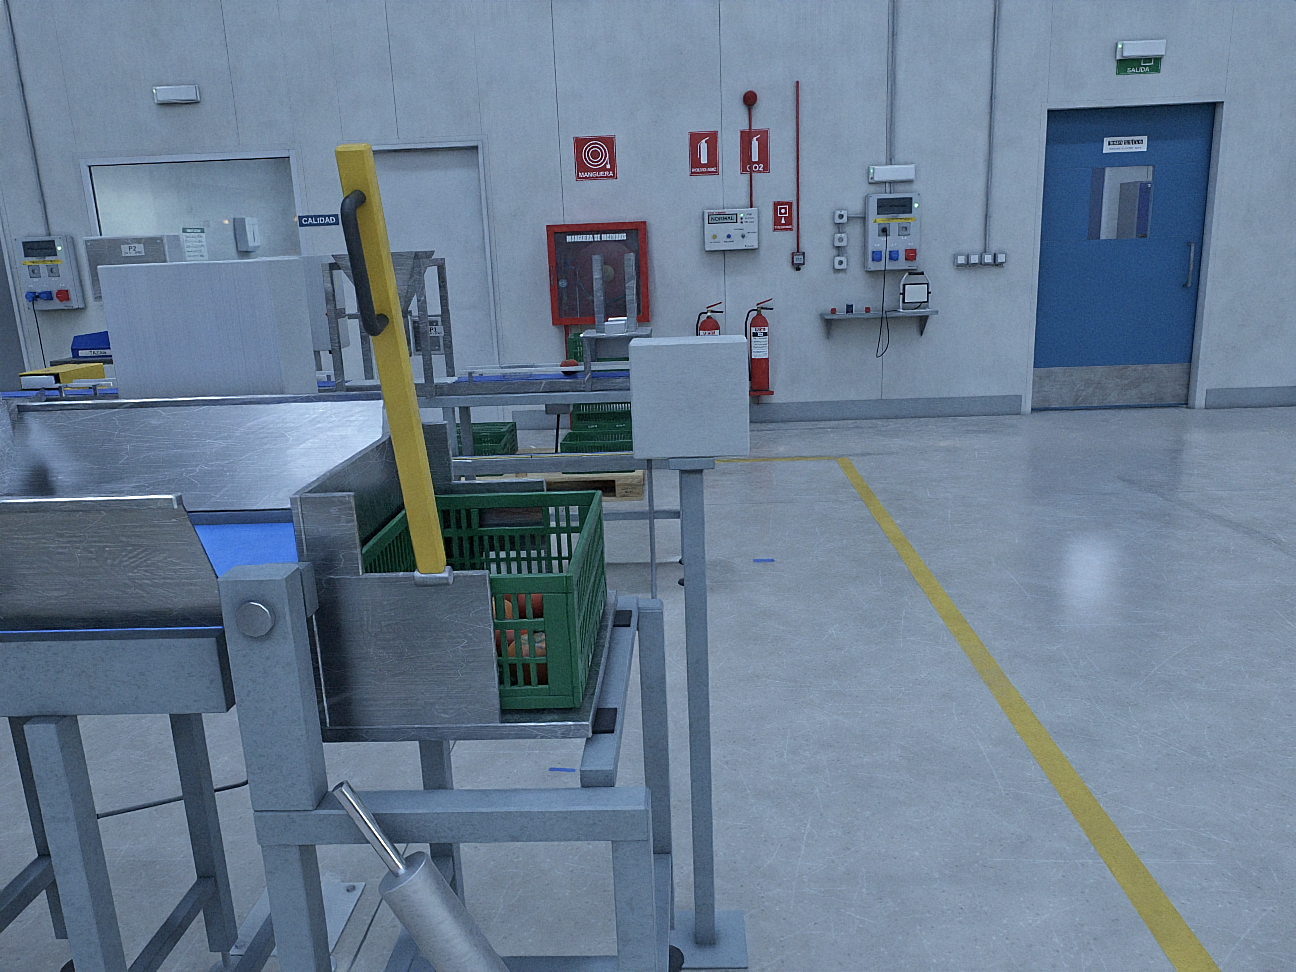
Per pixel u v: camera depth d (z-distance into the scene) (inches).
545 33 261.15
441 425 60.75
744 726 108.49
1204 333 274.06
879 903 79.05
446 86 265.25
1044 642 127.28
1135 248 273.67
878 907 78.59
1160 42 254.63
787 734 106.38
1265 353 274.89
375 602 44.78
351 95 266.66
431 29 261.89
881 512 189.01
